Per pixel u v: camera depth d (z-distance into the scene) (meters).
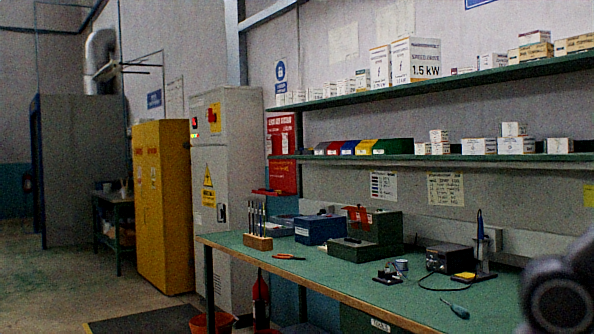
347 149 2.503
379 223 2.181
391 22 2.605
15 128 10.988
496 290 1.674
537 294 0.633
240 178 3.779
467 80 1.906
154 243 4.879
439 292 1.674
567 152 1.617
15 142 10.987
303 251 2.404
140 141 5.203
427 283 1.786
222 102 3.744
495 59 1.780
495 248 1.942
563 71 1.744
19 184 11.022
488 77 1.837
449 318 1.425
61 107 7.398
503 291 1.661
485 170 2.065
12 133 10.959
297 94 2.979
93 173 7.618
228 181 3.733
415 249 2.361
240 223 3.777
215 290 4.011
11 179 10.945
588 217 1.711
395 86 2.160
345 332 1.741
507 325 1.356
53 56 11.376
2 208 10.857
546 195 1.839
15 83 10.992
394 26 2.586
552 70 1.708
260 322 3.450
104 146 7.700
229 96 3.737
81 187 7.532
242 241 2.719
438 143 2.040
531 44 1.682
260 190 3.689
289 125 3.511
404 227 2.443
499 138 1.779
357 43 2.855
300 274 1.974
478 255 1.841
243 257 2.401
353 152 2.469
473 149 1.841
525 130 1.738
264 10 3.665
